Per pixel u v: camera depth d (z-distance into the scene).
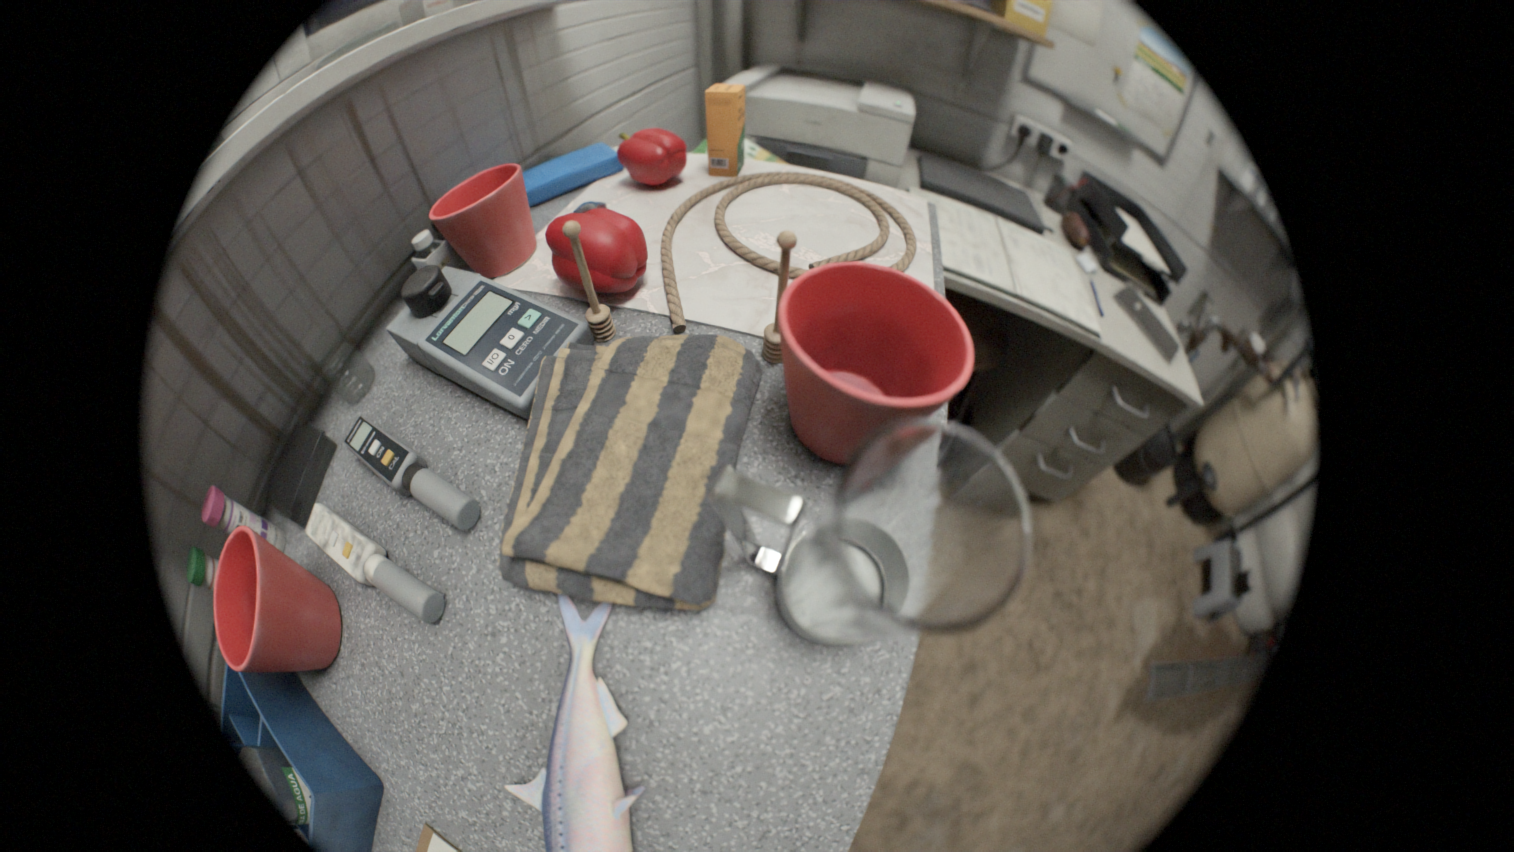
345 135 0.212
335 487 0.254
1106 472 1.202
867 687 0.196
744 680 0.201
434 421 0.287
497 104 0.393
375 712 0.166
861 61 0.760
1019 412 0.892
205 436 0.151
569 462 0.233
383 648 0.193
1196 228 0.568
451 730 0.172
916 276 0.362
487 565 0.231
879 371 0.281
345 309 0.313
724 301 0.339
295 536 0.226
